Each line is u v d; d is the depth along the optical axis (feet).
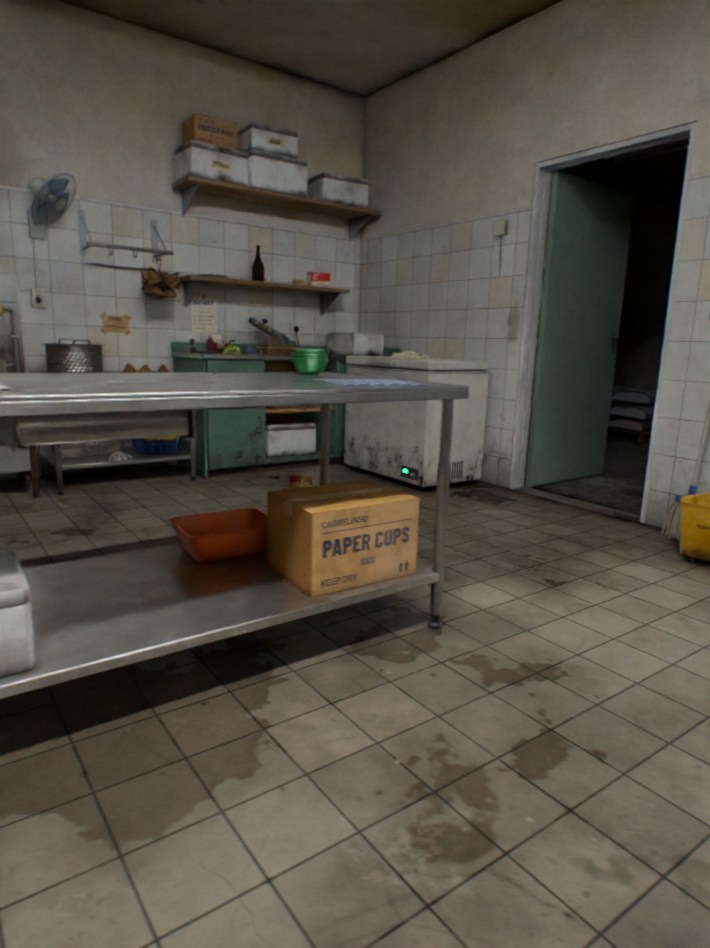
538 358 13.472
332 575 6.111
